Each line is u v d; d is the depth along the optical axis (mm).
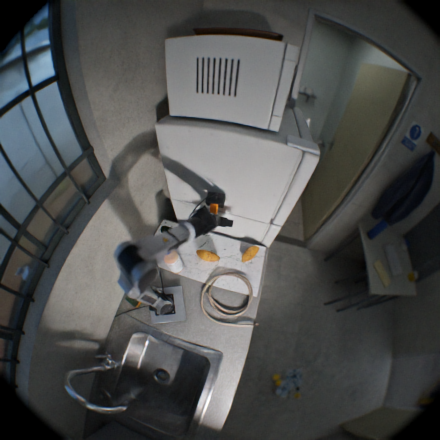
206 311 616
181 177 617
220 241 823
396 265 918
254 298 663
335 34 975
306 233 1881
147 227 743
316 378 935
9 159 119
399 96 463
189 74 344
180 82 366
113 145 401
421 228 897
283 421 651
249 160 484
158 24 283
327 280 1604
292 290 1537
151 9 209
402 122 522
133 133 470
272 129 427
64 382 123
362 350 1039
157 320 554
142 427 220
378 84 629
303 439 433
